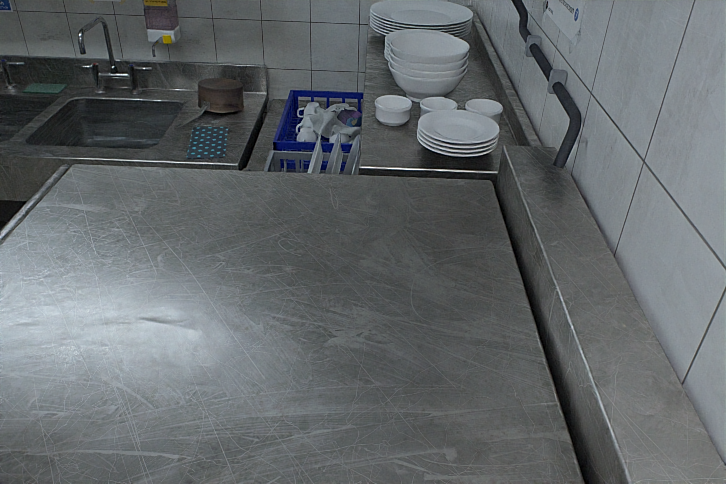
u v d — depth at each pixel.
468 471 0.522
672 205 0.594
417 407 0.577
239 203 0.869
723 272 0.505
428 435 0.551
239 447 0.534
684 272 0.567
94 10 2.525
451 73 1.193
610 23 0.767
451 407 0.578
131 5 2.511
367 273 0.745
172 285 0.713
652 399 0.516
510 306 0.703
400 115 1.140
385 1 1.699
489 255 0.785
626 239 0.696
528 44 1.080
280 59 2.625
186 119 2.423
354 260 0.766
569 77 0.918
